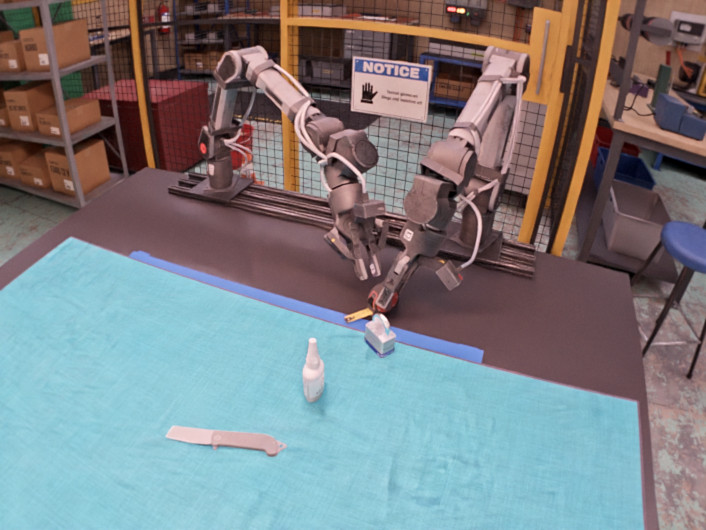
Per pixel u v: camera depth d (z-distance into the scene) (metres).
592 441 0.623
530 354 0.789
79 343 0.765
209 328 0.823
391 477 0.591
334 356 0.780
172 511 0.524
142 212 1.171
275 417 0.670
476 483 0.579
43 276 0.923
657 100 1.845
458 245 1.030
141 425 0.636
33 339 0.759
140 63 2.475
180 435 0.624
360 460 0.614
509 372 0.752
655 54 3.795
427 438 0.645
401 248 1.060
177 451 0.606
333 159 0.870
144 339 0.789
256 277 0.956
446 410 0.688
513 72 0.801
